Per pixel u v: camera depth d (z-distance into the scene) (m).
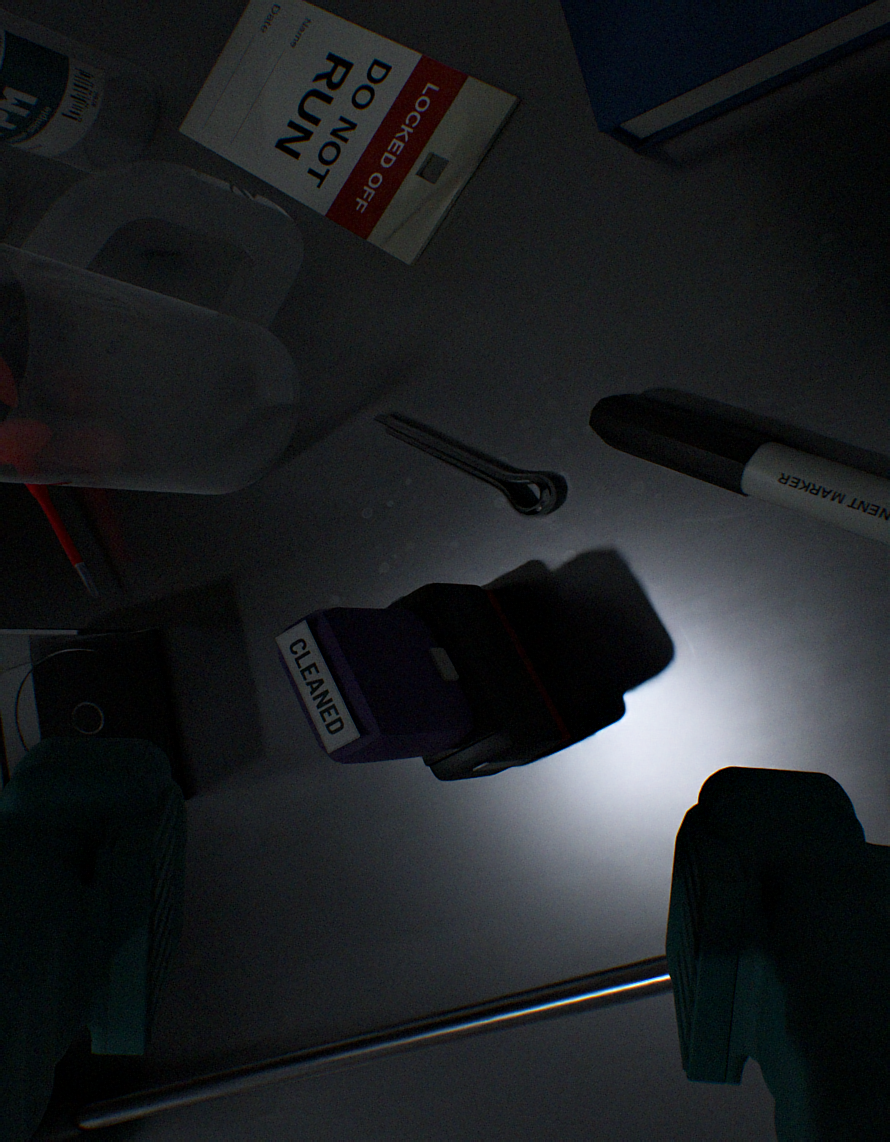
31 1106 0.169
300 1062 0.435
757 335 0.379
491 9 0.442
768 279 0.378
